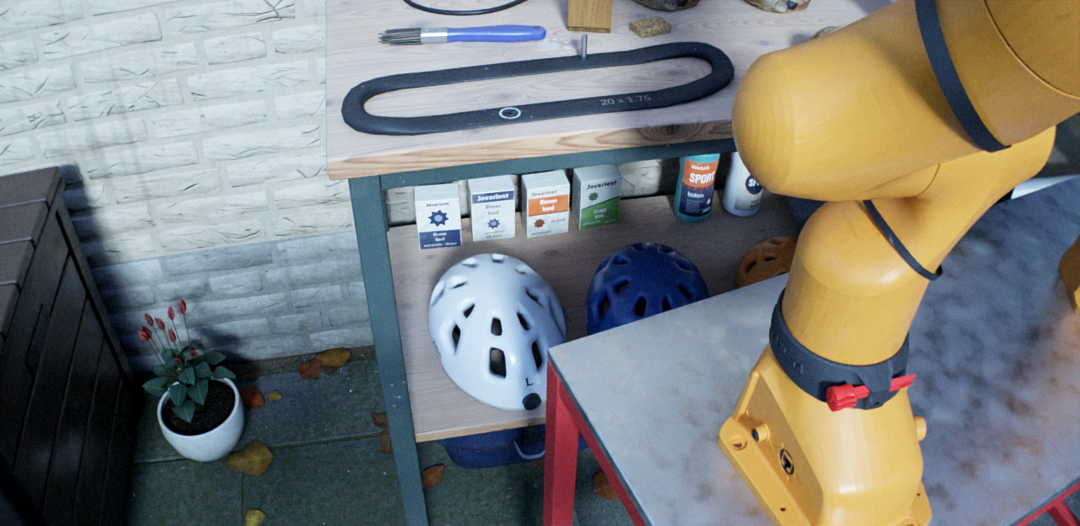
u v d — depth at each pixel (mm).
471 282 1304
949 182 558
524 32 1054
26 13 1224
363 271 1000
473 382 1273
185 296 1680
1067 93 385
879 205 638
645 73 1008
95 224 1521
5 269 1147
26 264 1173
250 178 1535
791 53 541
